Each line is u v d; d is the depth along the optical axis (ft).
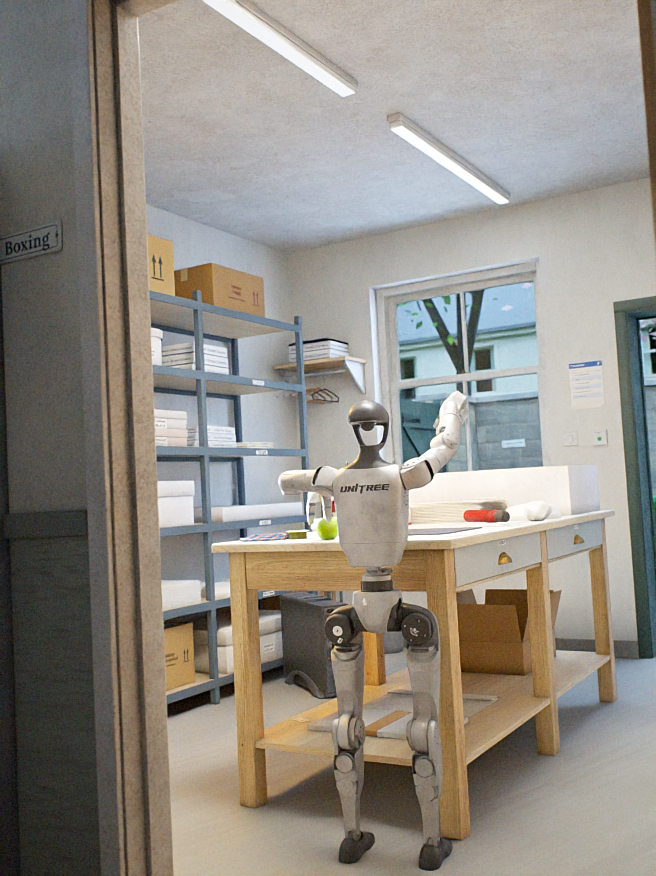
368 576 8.789
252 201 17.926
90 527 5.584
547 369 18.677
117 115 5.830
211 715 14.795
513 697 11.794
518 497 13.663
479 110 14.141
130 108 5.894
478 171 16.775
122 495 5.620
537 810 9.747
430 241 20.081
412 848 8.900
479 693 12.122
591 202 18.302
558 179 17.587
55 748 5.755
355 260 21.032
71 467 5.743
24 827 5.879
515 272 19.416
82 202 5.686
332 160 15.940
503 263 19.244
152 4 5.931
